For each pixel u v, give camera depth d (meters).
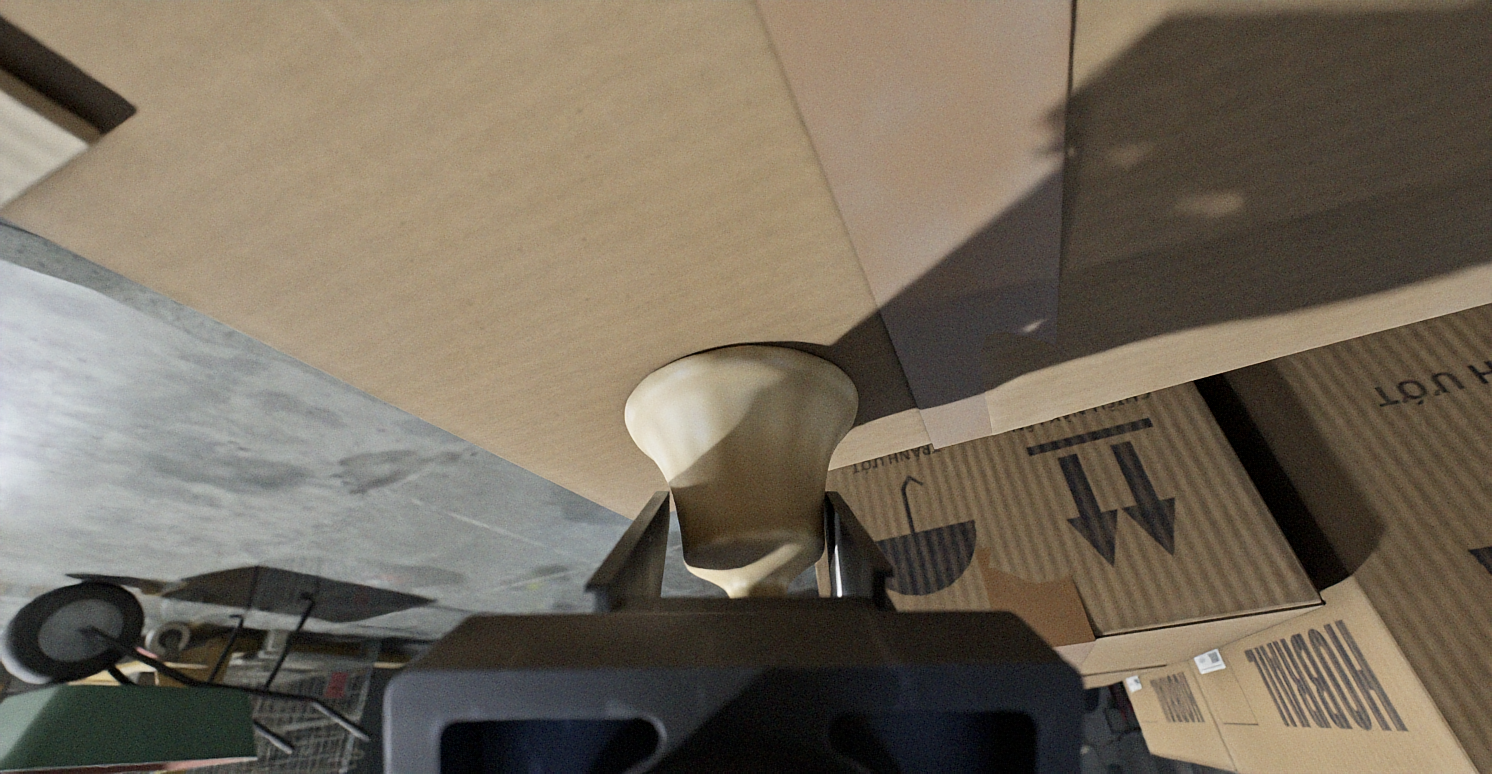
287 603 2.515
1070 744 0.082
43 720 1.732
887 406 0.207
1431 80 0.114
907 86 0.104
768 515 0.158
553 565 2.419
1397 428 0.301
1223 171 0.128
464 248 0.126
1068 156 0.121
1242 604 0.286
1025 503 0.349
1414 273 0.168
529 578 2.546
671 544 2.332
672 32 0.093
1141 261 0.151
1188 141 0.120
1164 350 0.190
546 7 0.088
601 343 0.160
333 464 1.501
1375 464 0.298
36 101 0.089
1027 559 0.334
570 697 0.079
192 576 2.113
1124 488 0.331
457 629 0.090
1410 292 0.176
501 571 2.420
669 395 0.171
